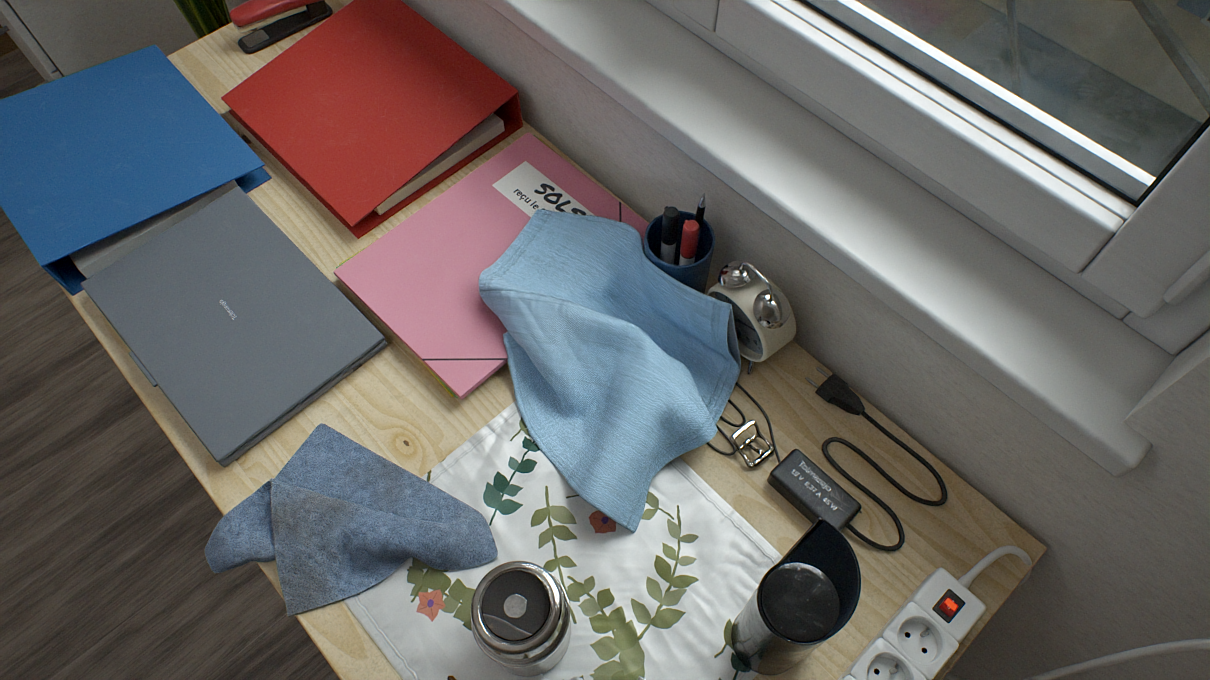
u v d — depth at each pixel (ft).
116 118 3.557
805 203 2.566
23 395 5.760
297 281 3.181
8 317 6.092
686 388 2.755
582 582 2.657
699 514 2.767
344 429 2.946
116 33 4.930
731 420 2.944
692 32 2.965
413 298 3.123
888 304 2.462
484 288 3.008
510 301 2.939
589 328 2.857
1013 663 3.471
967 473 2.867
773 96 2.805
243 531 2.729
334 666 2.540
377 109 3.548
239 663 4.838
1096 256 2.179
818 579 2.117
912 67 2.387
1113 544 2.511
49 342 5.977
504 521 2.764
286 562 2.645
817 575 2.122
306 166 3.457
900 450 2.877
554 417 2.946
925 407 2.814
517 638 2.191
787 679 2.503
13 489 5.407
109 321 3.101
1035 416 2.277
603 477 2.640
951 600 2.495
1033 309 2.357
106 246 3.288
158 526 5.266
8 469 5.479
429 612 2.616
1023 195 2.225
